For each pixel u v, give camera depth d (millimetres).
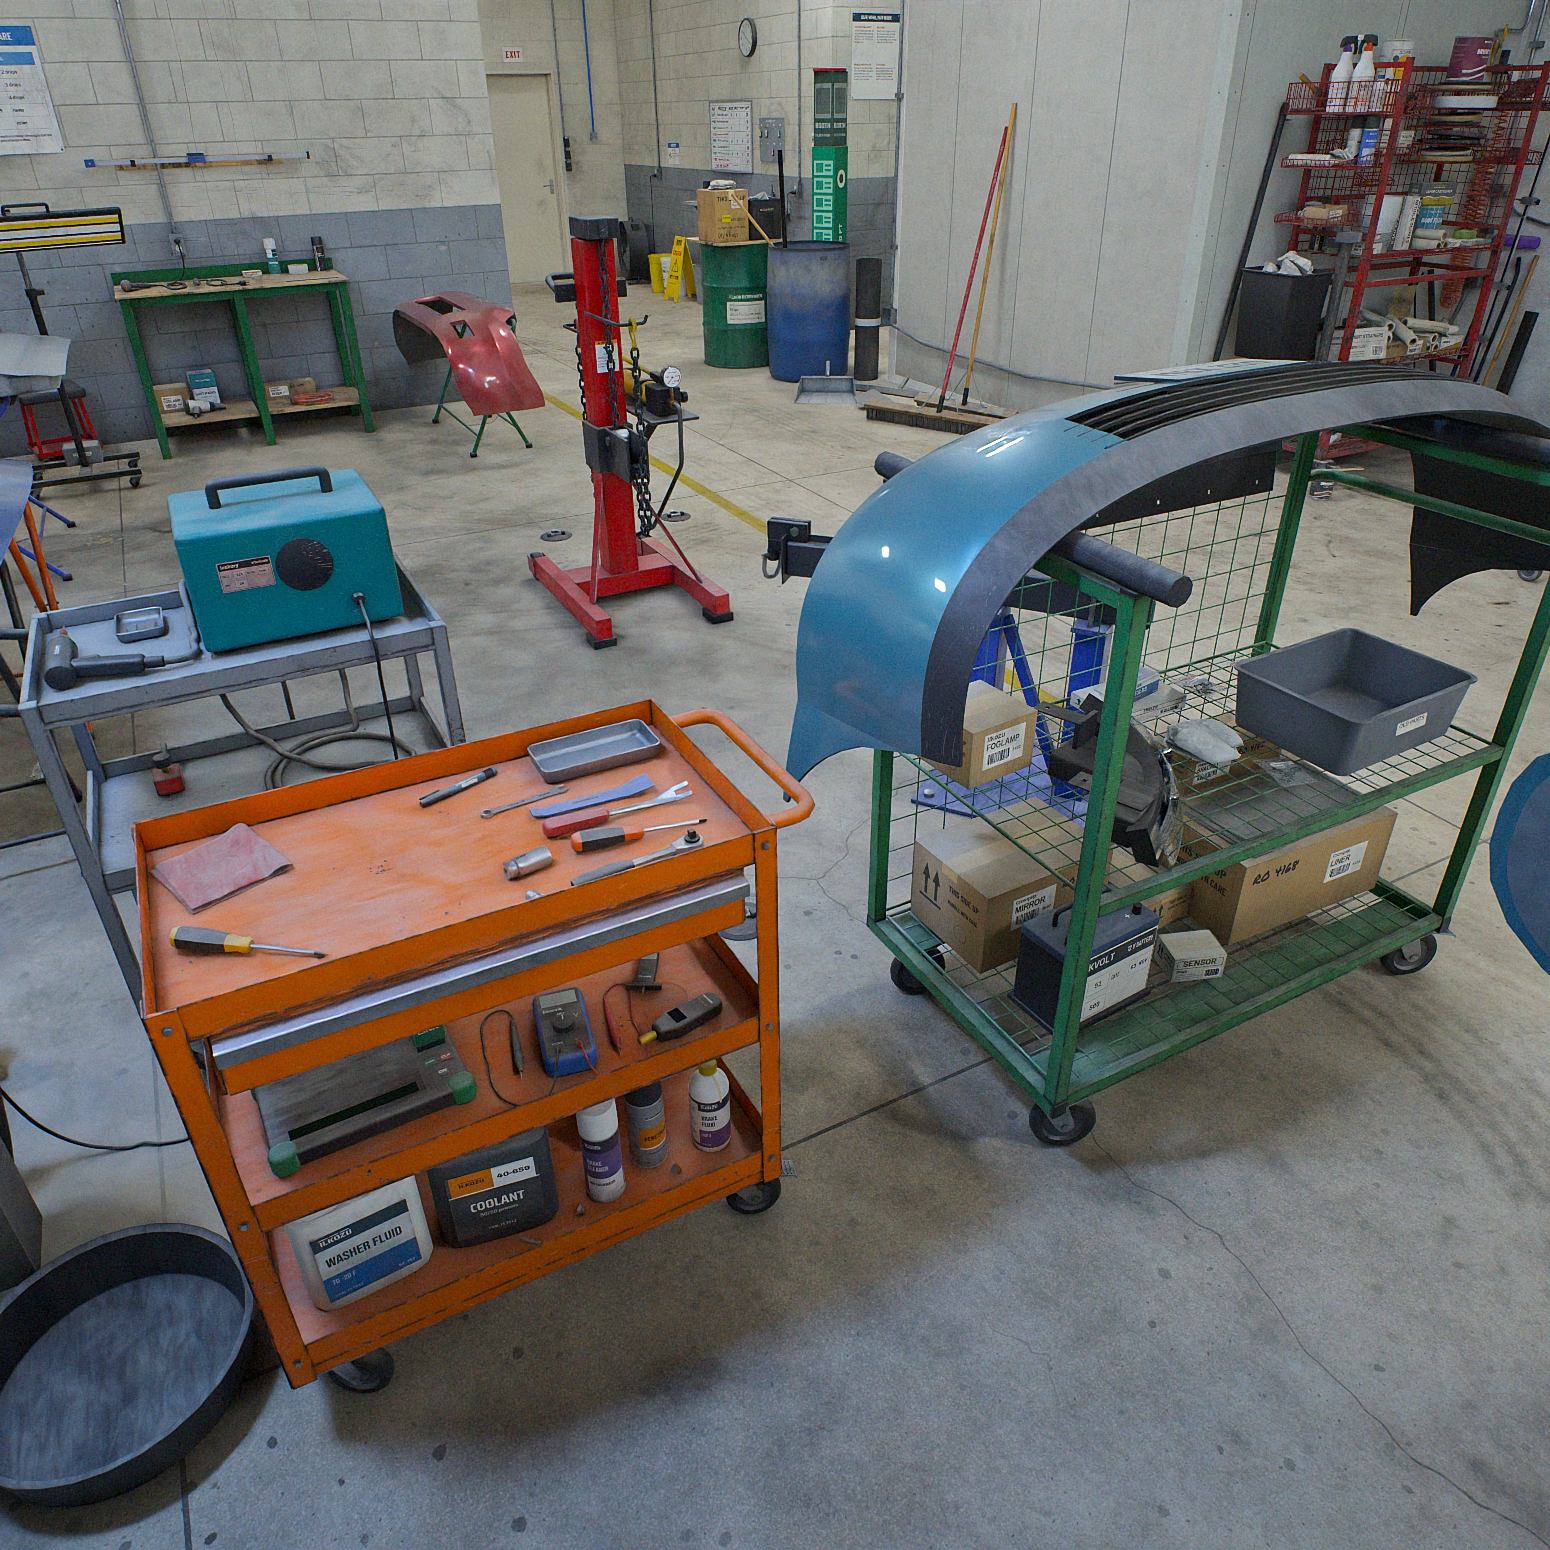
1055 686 3810
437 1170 1675
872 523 1759
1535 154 5961
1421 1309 1822
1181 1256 1917
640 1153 1883
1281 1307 1831
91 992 2537
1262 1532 1539
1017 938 2264
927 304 7496
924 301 7516
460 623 4354
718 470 6152
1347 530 5161
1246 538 5081
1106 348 6176
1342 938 2389
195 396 6808
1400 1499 1572
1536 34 5781
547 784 1760
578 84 12363
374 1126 1570
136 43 6090
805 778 3310
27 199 6167
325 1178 1464
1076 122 5960
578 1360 1772
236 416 6670
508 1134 1581
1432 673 2226
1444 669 2204
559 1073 1671
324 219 6884
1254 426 1683
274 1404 1714
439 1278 1723
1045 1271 1897
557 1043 1686
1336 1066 2290
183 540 1926
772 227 8243
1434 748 3411
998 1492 1592
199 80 6292
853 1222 1987
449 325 6019
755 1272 1904
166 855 1605
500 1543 1542
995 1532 1546
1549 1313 1811
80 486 6091
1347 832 2325
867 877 2880
